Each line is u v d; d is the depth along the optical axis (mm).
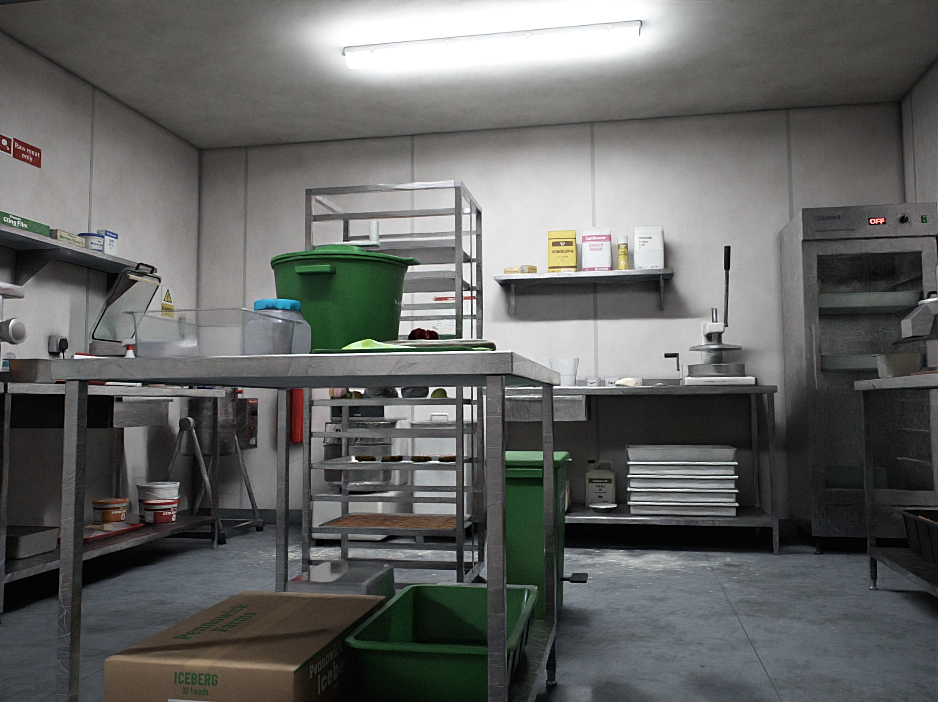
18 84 4124
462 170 5513
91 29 4001
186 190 5696
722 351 5111
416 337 2381
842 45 4230
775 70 4544
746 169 5166
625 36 3955
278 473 2537
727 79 4666
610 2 3762
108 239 4550
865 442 3559
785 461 4993
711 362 4916
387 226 5583
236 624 1791
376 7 3797
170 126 5395
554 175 5393
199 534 4795
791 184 5107
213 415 4689
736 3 3779
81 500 1584
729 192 5175
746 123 5187
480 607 2166
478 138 5509
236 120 5289
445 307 3067
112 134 4879
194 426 4897
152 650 1604
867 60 4418
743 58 4383
